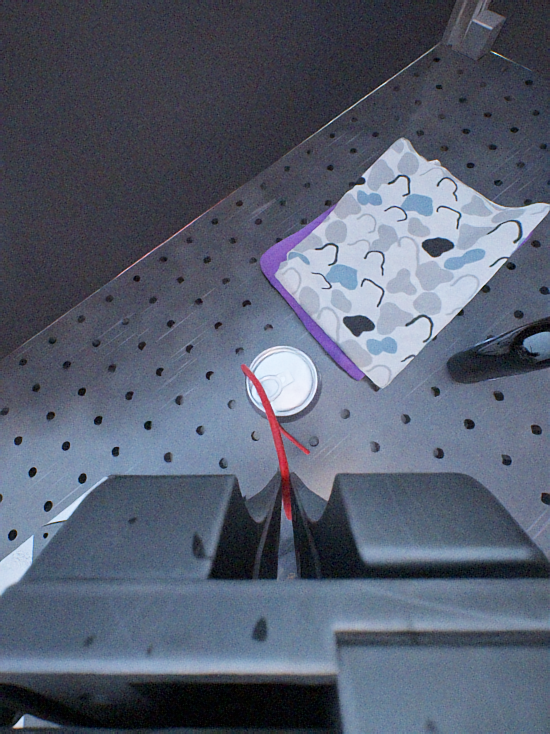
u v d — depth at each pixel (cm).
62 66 19.2
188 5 21.1
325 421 28.2
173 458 28.6
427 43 40.7
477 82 39.5
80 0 17.6
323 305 27.7
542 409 26.6
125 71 21.5
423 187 33.0
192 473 28.0
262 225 36.0
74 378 32.3
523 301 29.8
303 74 31.5
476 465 25.8
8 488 29.4
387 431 27.4
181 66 23.6
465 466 25.9
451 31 40.5
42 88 19.4
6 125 19.6
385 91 40.7
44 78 19.1
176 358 31.8
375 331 28.3
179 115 26.4
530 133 36.0
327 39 30.3
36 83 19.0
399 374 28.8
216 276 34.4
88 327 34.1
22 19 16.8
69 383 32.2
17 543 27.7
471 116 37.8
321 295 28.2
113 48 20.2
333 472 26.8
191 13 21.5
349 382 29.1
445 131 37.5
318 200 36.2
